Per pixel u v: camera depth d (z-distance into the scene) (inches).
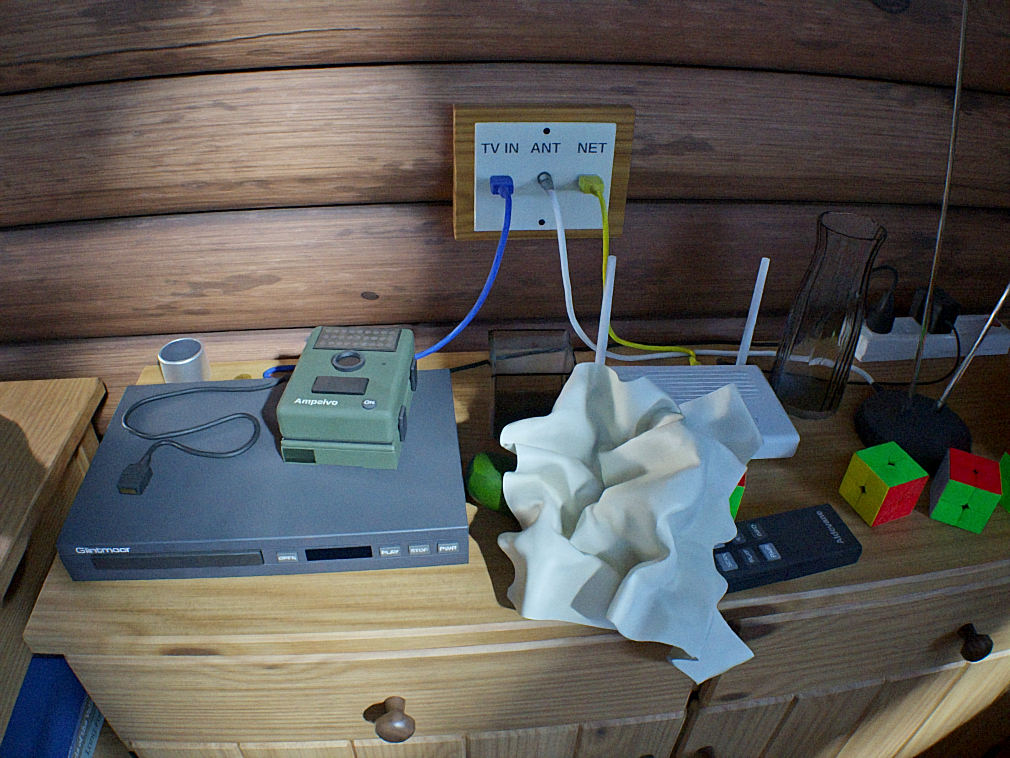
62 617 19.60
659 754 26.00
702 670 19.73
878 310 31.44
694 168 29.44
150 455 22.67
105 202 27.93
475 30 25.55
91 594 20.41
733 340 35.32
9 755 27.54
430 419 25.05
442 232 30.48
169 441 23.34
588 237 30.04
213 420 24.67
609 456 21.77
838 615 21.78
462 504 21.71
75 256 28.94
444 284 31.38
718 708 24.55
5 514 22.85
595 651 21.17
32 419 27.25
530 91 27.34
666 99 27.89
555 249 31.15
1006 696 28.39
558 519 21.11
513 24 25.47
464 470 25.71
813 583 21.58
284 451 22.62
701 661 19.84
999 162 30.44
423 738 23.51
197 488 21.87
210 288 30.25
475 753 24.29
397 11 24.69
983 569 21.97
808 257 32.63
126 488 21.27
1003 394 30.20
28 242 28.64
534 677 21.66
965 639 23.33
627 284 32.42
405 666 20.62
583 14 25.42
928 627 23.21
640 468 21.28
